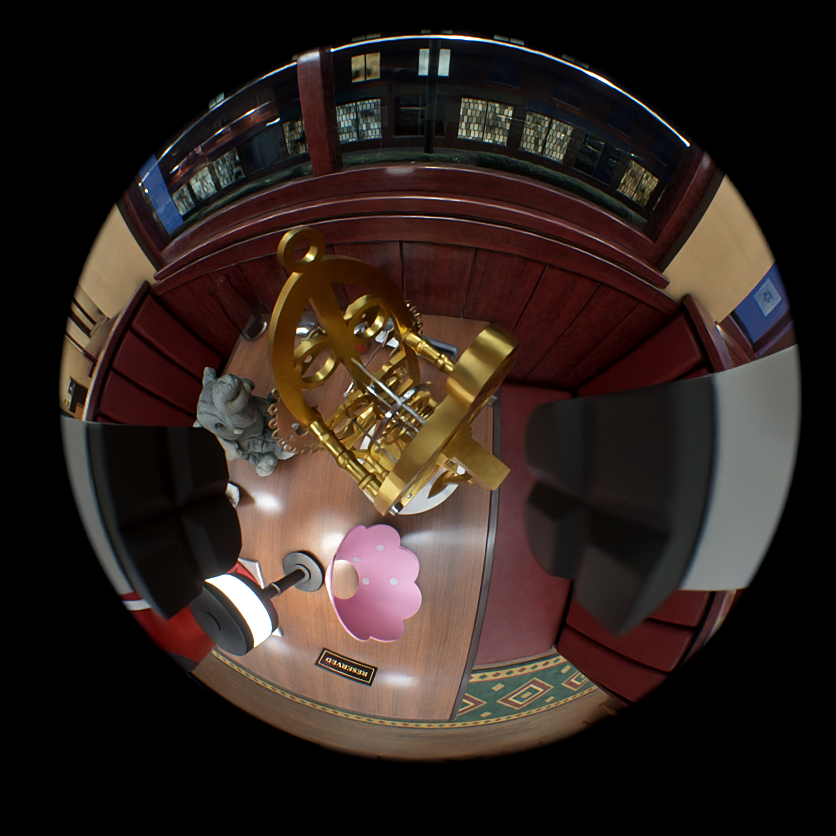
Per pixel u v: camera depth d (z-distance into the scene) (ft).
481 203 0.864
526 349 2.072
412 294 1.585
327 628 0.863
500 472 0.322
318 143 0.555
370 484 0.404
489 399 0.484
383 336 1.619
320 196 0.889
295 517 1.171
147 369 1.204
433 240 1.120
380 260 1.298
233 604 0.328
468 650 0.848
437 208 0.919
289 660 0.637
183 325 1.715
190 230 0.767
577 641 1.081
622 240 0.875
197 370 2.091
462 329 1.742
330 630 0.858
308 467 1.304
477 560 1.134
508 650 1.388
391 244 1.179
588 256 0.995
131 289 0.814
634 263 0.895
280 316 0.238
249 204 0.794
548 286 1.331
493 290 1.465
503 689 1.671
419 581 1.072
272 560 1.026
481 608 0.994
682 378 1.063
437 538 1.186
